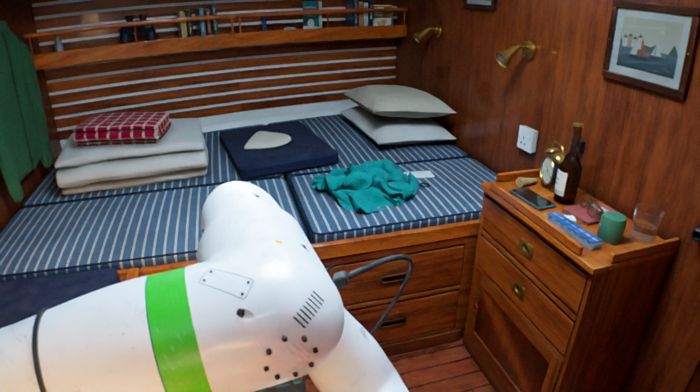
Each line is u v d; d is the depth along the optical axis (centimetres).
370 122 233.4
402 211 163.7
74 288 119.1
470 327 175.4
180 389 34.1
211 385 35.0
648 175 121.3
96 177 175.0
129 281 37.9
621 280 112.2
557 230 118.1
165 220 156.8
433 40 242.2
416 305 171.8
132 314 34.1
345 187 171.9
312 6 251.8
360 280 159.7
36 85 182.0
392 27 268.3
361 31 261.4
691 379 112.1
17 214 164.1
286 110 281.2
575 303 115.1
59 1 202.8
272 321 35.9
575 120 147.8
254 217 46.3
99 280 123.3
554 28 150.8
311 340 37.0
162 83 241.6
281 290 37.0
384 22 272.7
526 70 169.7
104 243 142.9
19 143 164.6
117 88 231.3
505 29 178.6
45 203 173.3
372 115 239.8
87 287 119.7
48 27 204.3
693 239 104.3
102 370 32.2
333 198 173.7
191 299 35.5
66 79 217.8
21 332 33.4
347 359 66.4
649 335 125.4
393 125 224.6
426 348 182.2
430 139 224.3
